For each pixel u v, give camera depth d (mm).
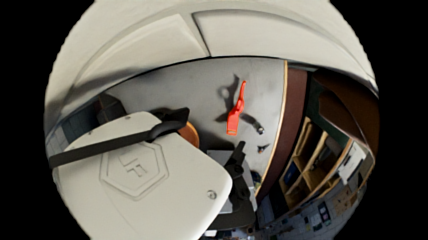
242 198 67
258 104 263
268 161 369
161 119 108
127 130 59
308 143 1252
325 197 773
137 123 69
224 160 270
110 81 152
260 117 280
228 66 223
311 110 983
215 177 56
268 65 214
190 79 240
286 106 1186
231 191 80
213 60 217
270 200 2063
